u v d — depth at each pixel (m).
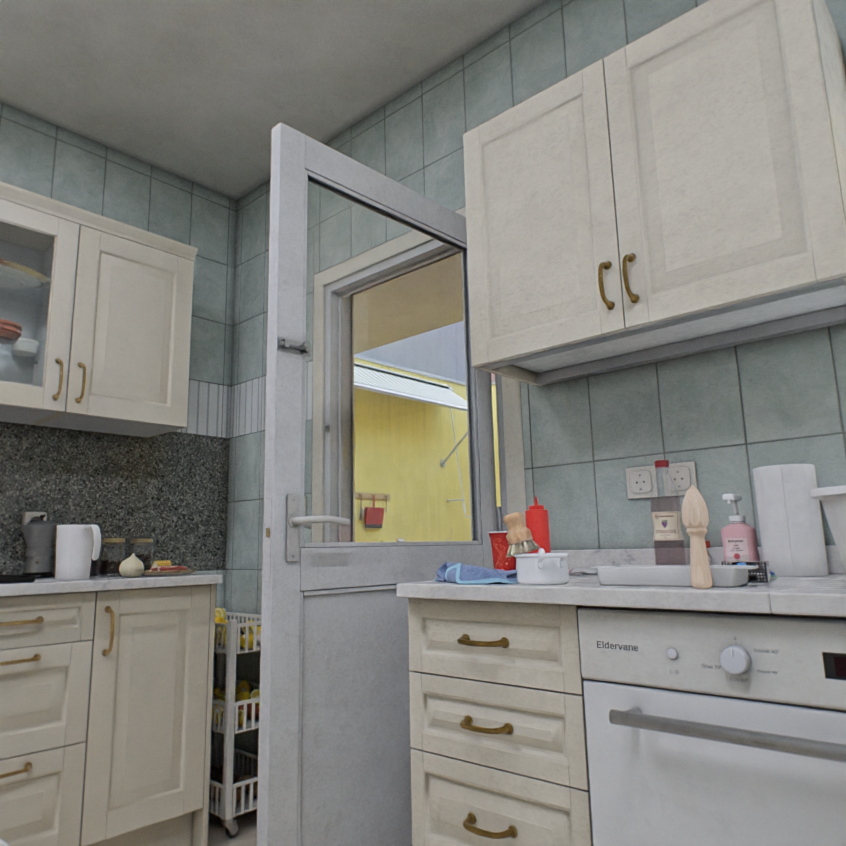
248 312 3.153
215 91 2.561
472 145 1.857
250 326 3.126
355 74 2.486
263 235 3.146
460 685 1.348
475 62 2.349
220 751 2.817
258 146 2.914
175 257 2.686
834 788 0.902
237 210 3.339
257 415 2.996
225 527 3.051
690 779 1.026
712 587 1.088
